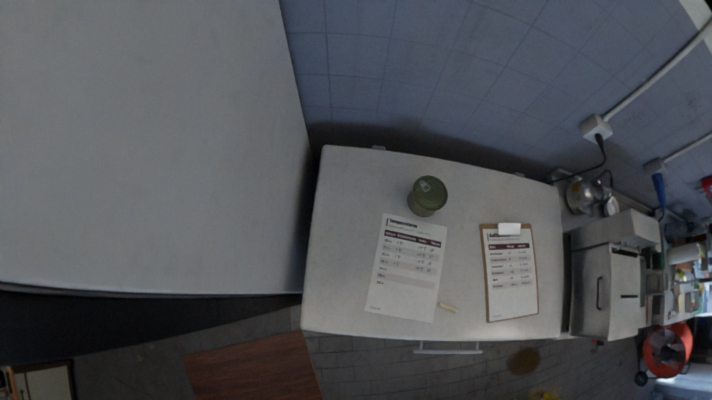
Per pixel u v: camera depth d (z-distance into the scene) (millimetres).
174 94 195
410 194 774
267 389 1476
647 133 436
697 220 662
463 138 860
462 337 745
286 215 746
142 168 179
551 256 790
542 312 757
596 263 669
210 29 210
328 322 748
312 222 796
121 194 158
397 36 483
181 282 264
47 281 89
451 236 794
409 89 666
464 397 1497
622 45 239
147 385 1454
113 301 157
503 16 349
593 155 702
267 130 487
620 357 1513
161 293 232
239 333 1547
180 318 262
